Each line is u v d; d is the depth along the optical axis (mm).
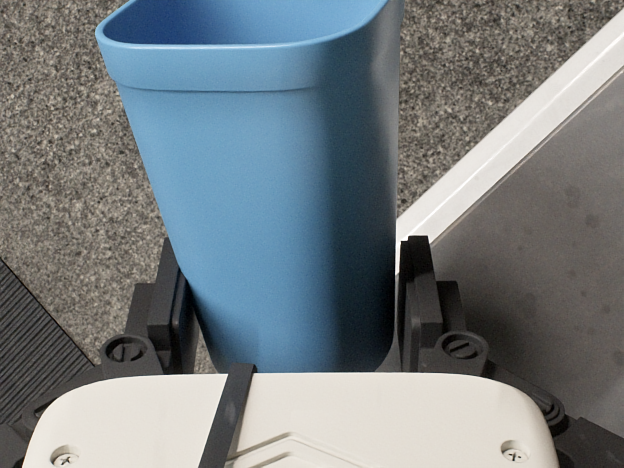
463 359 241
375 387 211
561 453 228
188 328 270
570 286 334
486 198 342
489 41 1251
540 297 336
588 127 336
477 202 343
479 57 1253
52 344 1345
